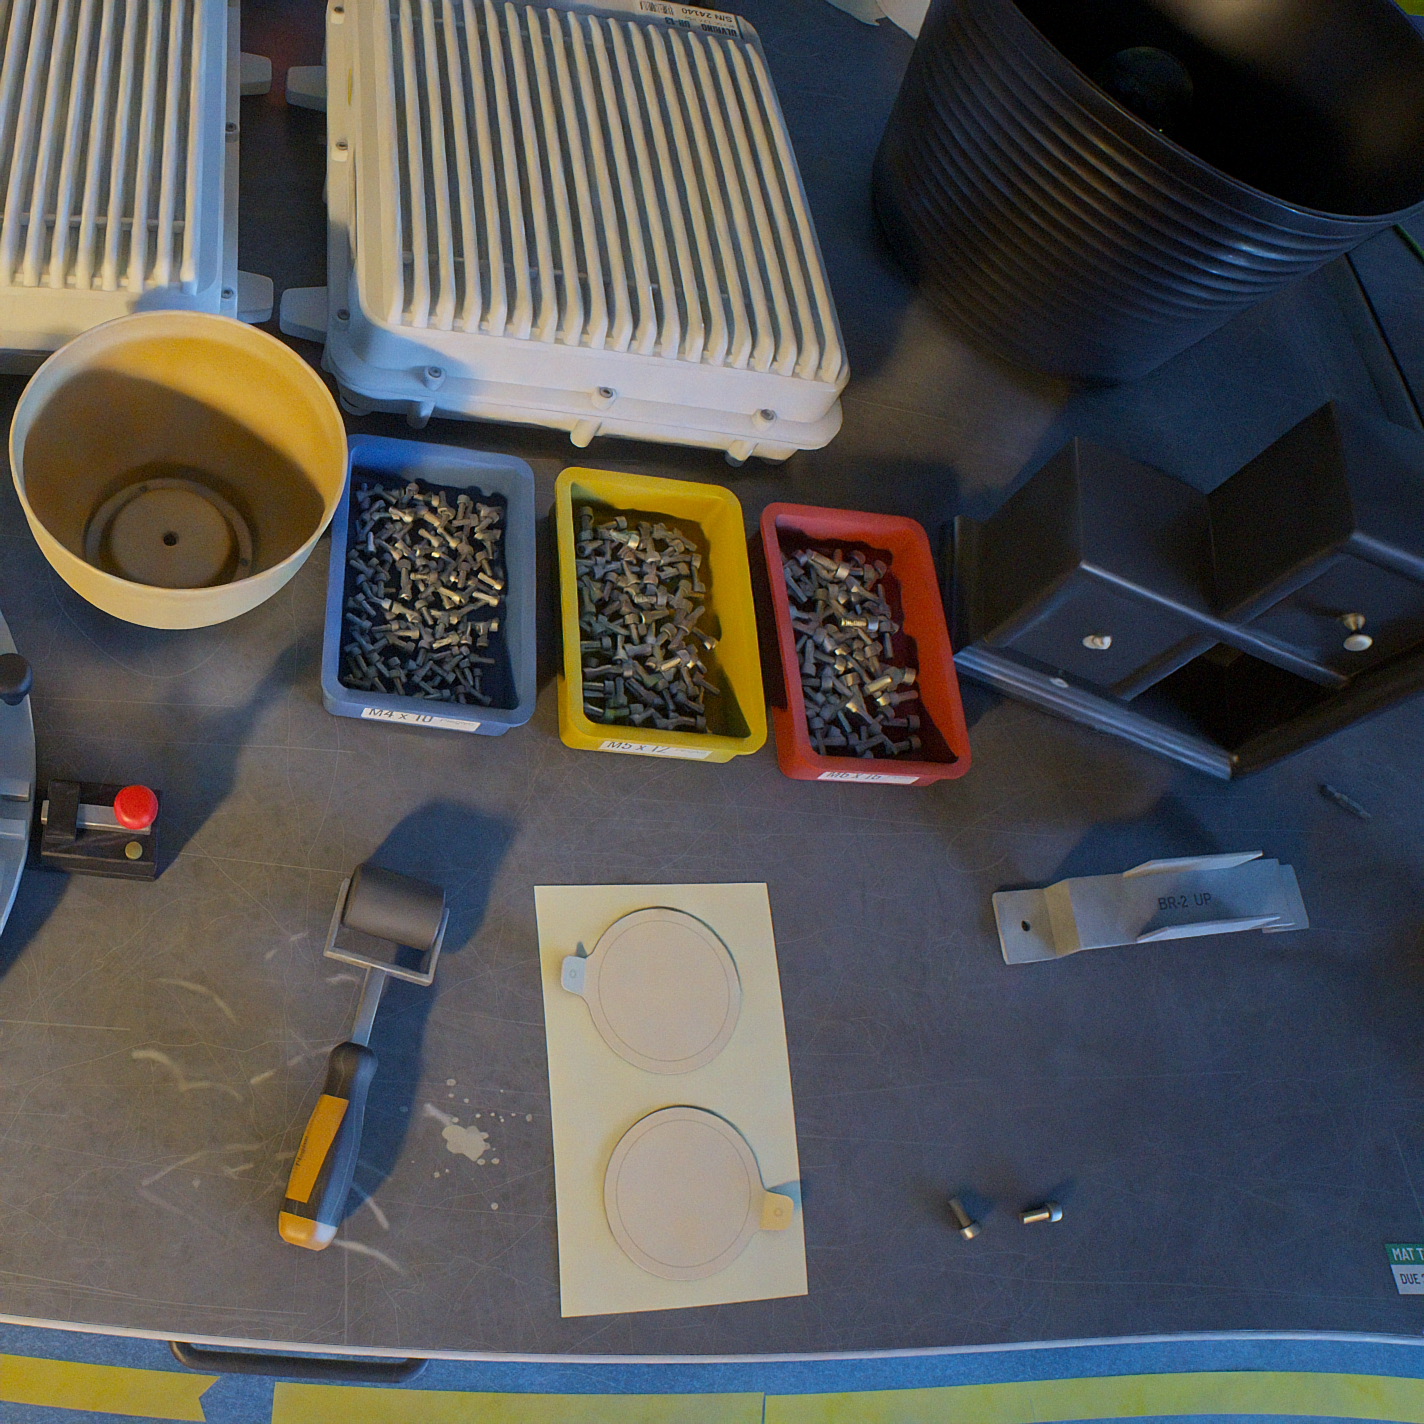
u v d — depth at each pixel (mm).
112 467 704
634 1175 575
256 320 754
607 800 651
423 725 661
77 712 671
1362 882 622
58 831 604
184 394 686
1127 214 603
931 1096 586
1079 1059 589
